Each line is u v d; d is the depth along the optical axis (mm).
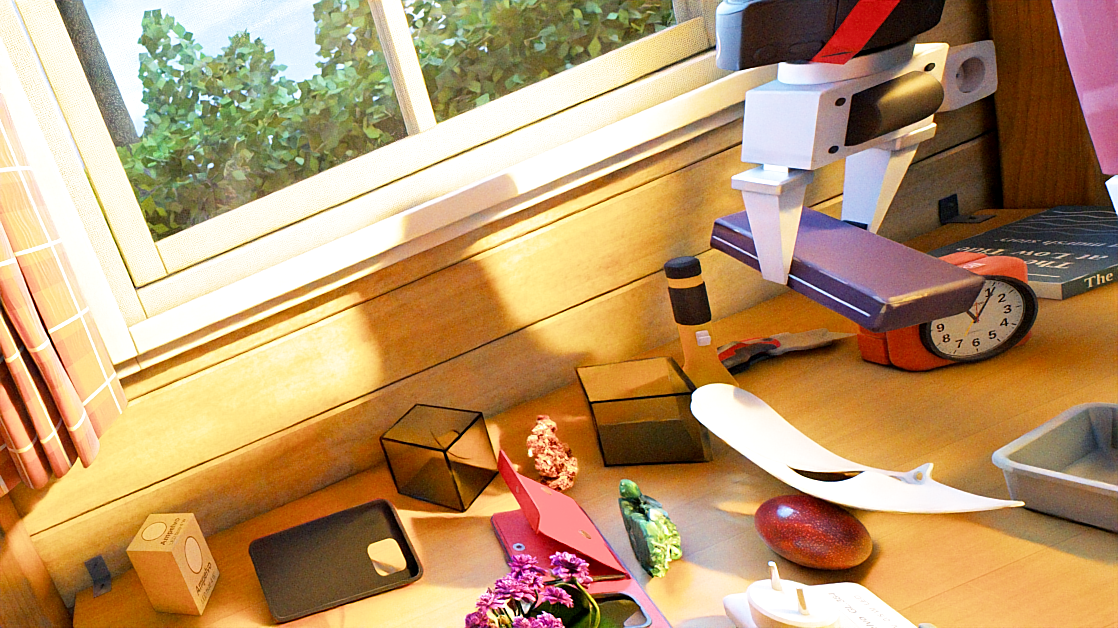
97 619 619
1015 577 334
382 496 626
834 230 467
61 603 660
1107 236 540
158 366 646
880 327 417
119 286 629
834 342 575
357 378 669
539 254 660
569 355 687
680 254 675
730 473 478
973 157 684
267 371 658
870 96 387
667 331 692
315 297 647
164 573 563
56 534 673
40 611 603
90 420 493
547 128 637
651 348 695
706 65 639
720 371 543
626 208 659
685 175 657
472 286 660
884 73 389
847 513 366
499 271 660
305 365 661
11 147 492
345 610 501
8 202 473
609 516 485
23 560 603
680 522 453
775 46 405
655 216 664
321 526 534
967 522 371
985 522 367
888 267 424
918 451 431
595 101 649
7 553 588
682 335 552
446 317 665
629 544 453
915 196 687
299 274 595
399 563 527
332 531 530
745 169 662
